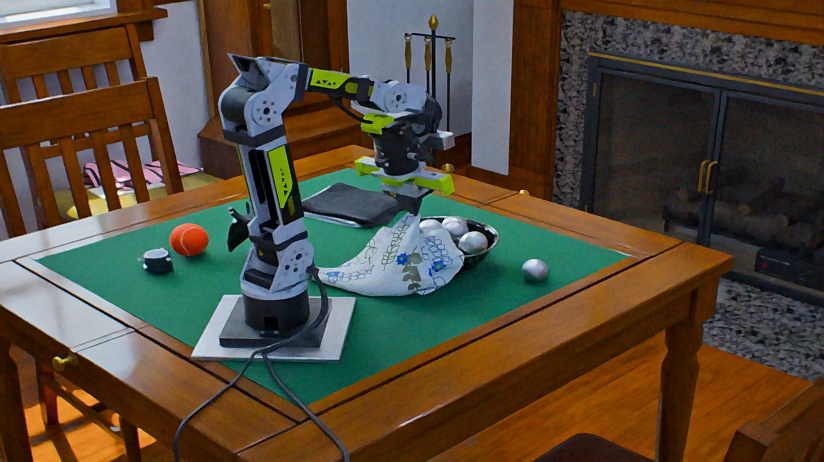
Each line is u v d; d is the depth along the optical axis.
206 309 1.662
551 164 3.709
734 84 3.086
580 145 3.597
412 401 1.399
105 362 1.506
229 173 3.395
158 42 3.263
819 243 3.374
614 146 3.458
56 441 2.536
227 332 1.540
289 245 1.510
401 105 1.583
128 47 3.102
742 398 2.684
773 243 3.347
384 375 1.463
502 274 1.772
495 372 1.468
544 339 1.556
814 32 2.884
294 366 1.490
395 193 1.695
